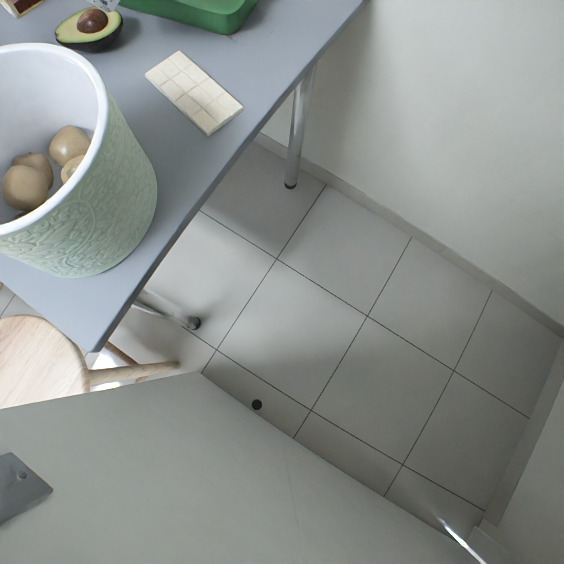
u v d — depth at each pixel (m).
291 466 0.724
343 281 1.179
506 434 1.100
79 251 0.342
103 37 0.447
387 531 0.669
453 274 1.206
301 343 1.130
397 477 1.057
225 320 1.132
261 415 1.077
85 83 0.325
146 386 0.589
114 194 0.327
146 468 0.332
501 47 0.514
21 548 0.164
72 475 0.243
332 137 1.004
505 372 1.144
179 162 0.449
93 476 0.260
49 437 0.266
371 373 1.122
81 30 0.445
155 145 0.453
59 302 0.404
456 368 1.139
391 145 0.891
